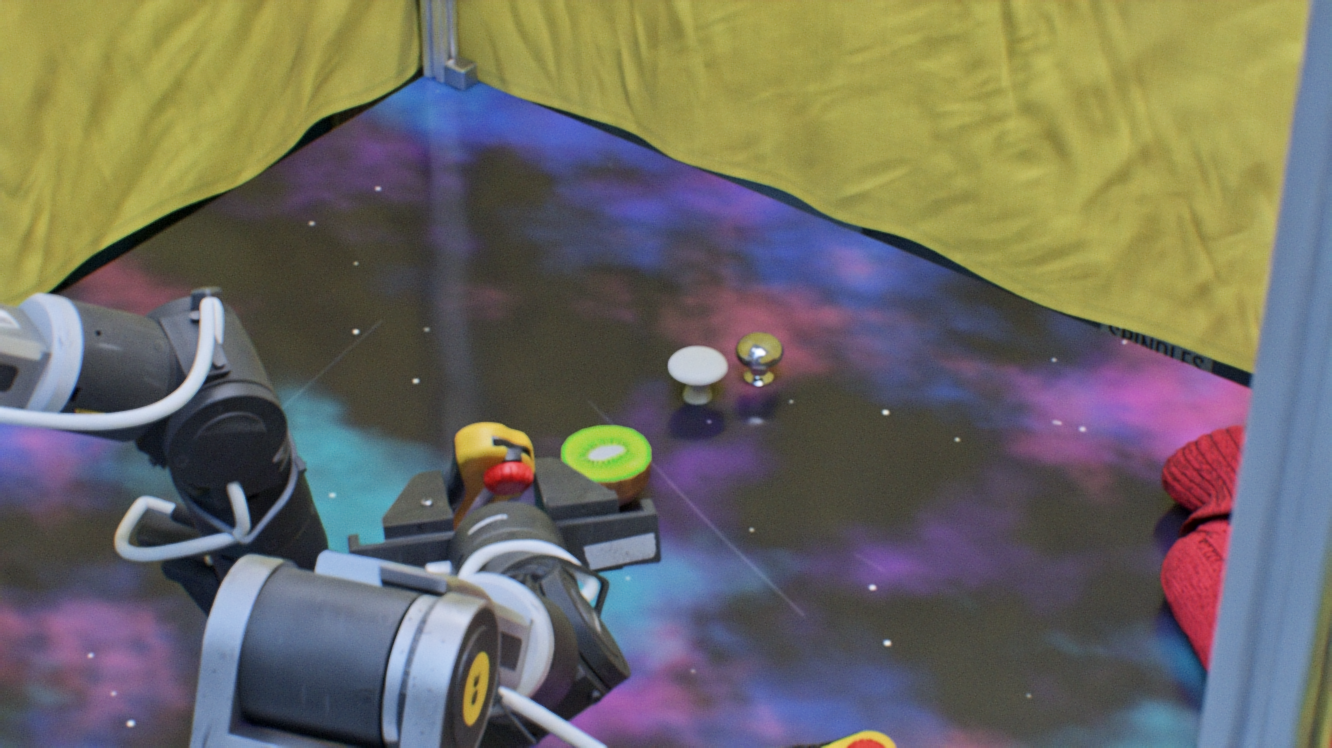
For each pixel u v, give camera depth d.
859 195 2.038
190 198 2.067
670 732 1.621
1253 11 1.775
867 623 1.699
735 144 2.090
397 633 1.013
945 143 1.973
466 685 1.016
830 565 1.742
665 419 1.862
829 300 1.974
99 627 1.691
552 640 1.194
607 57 2.132
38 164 1.924
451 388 1.888
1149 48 1.831
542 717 1.117
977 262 1.998
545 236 2.037
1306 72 0.483
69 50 1.920
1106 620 1.703
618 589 1.723
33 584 1.722
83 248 2.002
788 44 2.020
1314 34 0.479
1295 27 1.762
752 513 1.783
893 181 2.020
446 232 2.041
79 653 1.672
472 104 2.186
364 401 1.875
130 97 1.986
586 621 1.263
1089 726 1.628
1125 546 1.759
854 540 1.762
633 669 1.664
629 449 1.777
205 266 2.003
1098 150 1.886
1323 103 0.484
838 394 1.885
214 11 2.006
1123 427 1.858
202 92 2.031
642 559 1.413
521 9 2.151
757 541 1.761
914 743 1.615
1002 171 1.943
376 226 2.046
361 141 2.141
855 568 1.740
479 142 2.141
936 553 1.752
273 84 2.085
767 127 2.069
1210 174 1.852
